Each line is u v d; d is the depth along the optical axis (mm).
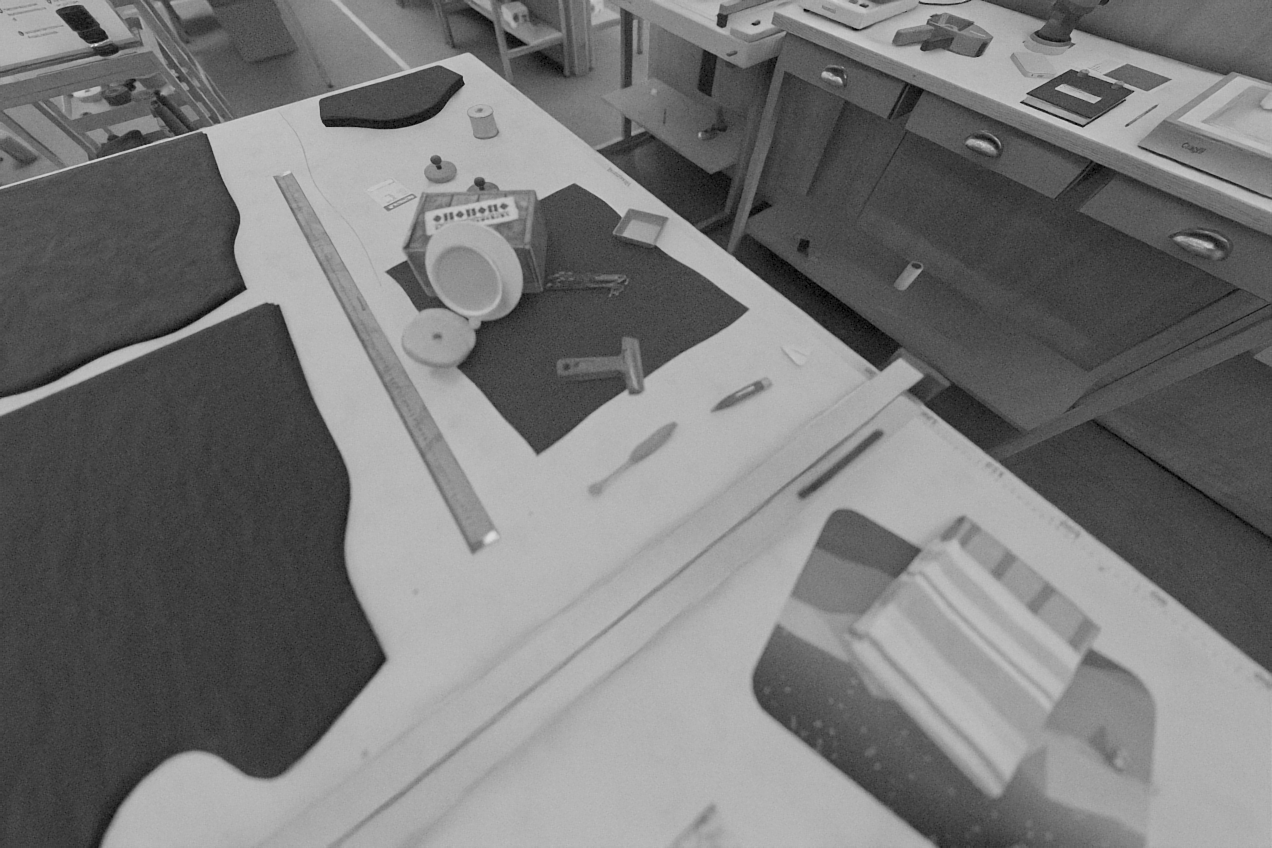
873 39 1067
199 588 434
